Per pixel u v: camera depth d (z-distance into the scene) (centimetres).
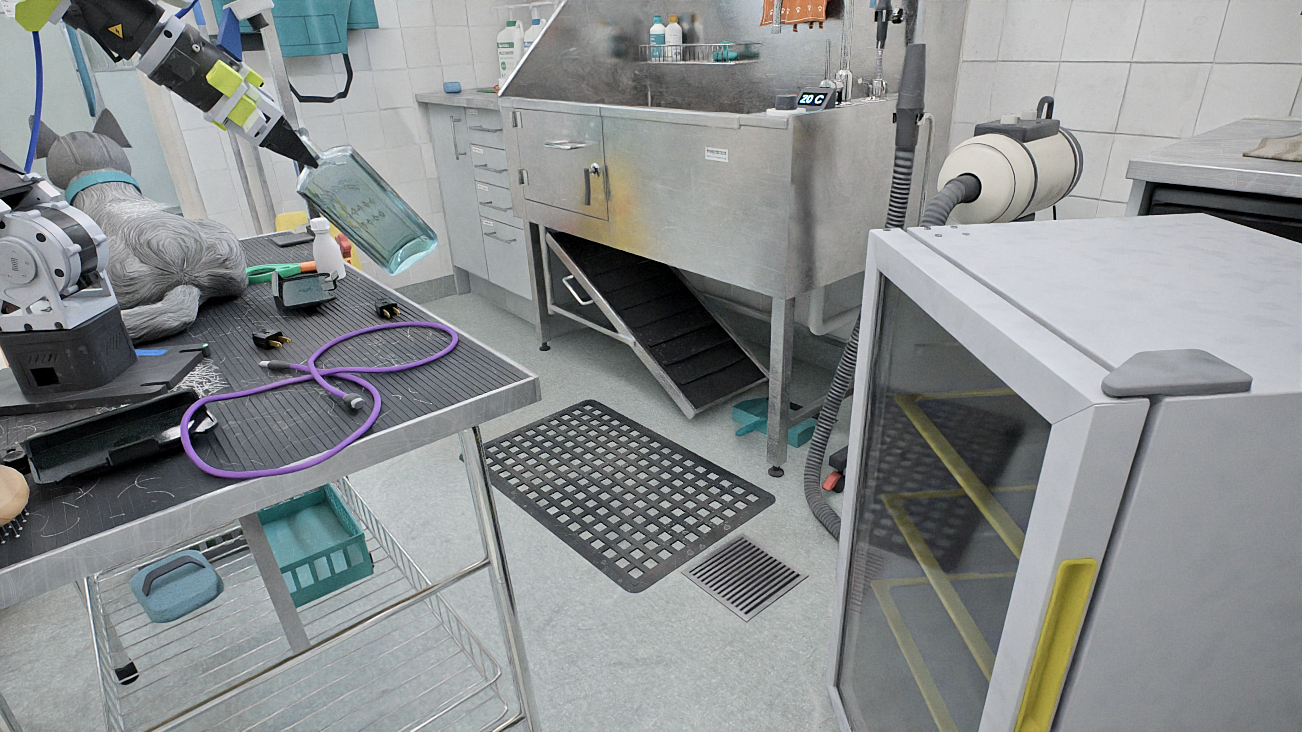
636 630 143.5
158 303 87.2
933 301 73.8
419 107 298.4
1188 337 58.0
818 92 160.7
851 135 161.4
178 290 89.1
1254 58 138.1
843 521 111.1
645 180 189.6
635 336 226.2
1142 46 151.3
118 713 97.9
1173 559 55.3
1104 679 60.9
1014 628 61.2
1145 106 154.2
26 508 55.2
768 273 165.6
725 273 176.8
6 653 143.8
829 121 154.8
